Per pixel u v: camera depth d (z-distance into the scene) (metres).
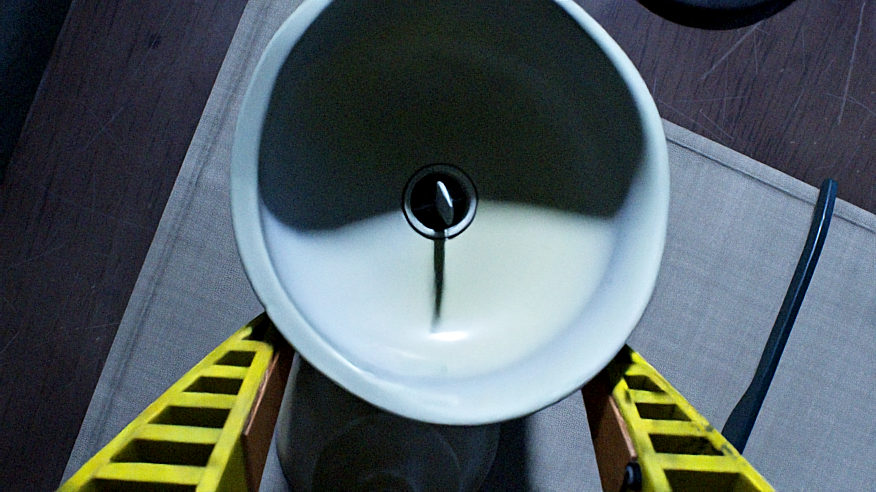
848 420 0.240
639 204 0.109
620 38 0.230
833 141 0.238
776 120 0.236
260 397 0.104
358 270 0.126
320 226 0.124
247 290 0.221
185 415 0.101
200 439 0.093
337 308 0.122
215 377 0.107
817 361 0.238
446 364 0.121
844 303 0.237
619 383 0.113
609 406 0.111
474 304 0.128
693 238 0.232
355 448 0.170
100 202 0.221
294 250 0.120
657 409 0.110
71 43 0.217
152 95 0.220
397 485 0.161
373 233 0.126
